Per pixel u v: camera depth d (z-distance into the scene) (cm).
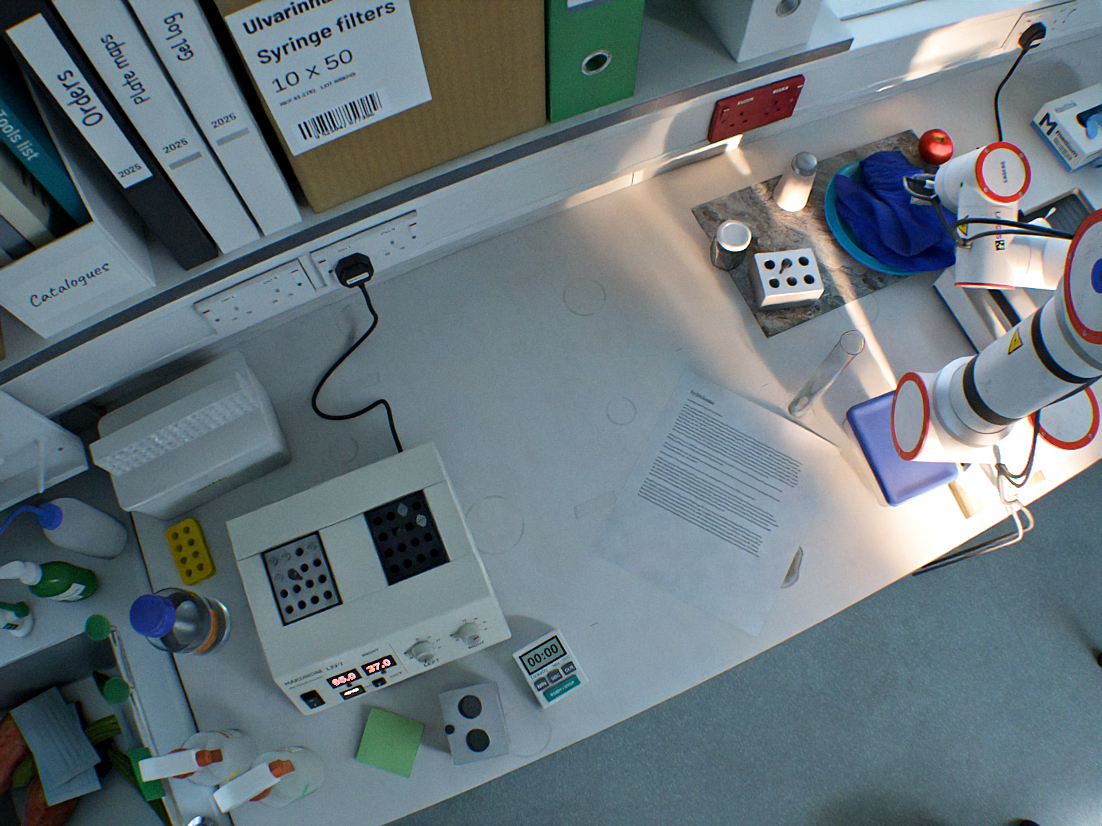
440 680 105.9
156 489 101.3
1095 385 120.1
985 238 94.0
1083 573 198.9
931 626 195.1
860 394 119.3
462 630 99.5
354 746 102.9
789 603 109.3
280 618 97.2
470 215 108.4
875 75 117.8
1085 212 116.9
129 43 36.6
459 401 118.6
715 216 128.6
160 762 79.7
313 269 103.3
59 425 101.0
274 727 103.4
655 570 110.8
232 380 99.0
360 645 96.2
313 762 98.4
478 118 55.7
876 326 122.9
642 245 127.1
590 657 107.0
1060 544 201.6
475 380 119.7
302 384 119.4
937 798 181.1
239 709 104.1
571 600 109.5
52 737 116.0
